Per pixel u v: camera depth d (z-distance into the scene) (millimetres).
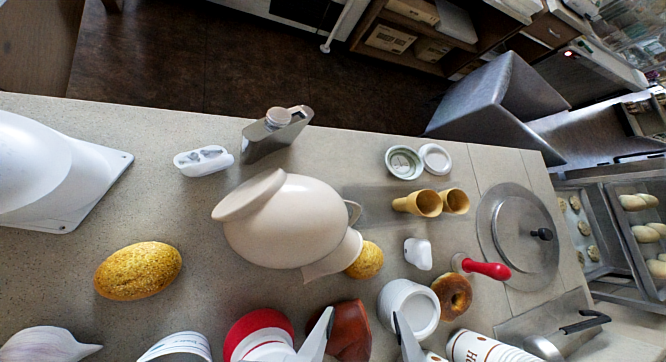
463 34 1604
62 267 227
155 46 1156
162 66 1145
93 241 241
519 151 681
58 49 750
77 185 209
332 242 224
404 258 403
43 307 215
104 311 231
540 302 532
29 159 180
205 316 264
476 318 437
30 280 216
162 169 284
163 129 297
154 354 201
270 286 301
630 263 665
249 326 236
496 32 1611
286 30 1513
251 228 196
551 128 2988
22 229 222
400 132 1752
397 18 1389
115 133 274
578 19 1473
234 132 335
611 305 773
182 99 1144
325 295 328
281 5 1297
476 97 1187
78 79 985
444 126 1296
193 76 1197
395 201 411
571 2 1369
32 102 250
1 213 171
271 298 298
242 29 1400
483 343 359
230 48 1331
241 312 280
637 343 550
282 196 207
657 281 705
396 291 346
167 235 269
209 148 275
